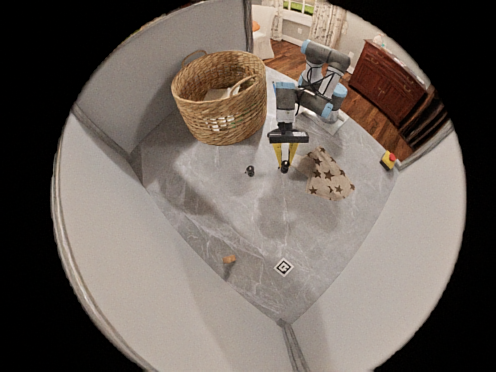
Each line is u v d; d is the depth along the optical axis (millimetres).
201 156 784
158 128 834
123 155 739
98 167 386
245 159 777
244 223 714
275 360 302
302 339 446
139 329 142
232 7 449
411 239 368
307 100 551
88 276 127
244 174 761
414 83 944
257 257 682
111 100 470
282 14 1525
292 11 1443
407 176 638
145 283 256
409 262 314
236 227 710
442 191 302
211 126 668
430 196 370
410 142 1637
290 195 738
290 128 575
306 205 728
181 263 481
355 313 363
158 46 441
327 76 462
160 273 335
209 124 639
